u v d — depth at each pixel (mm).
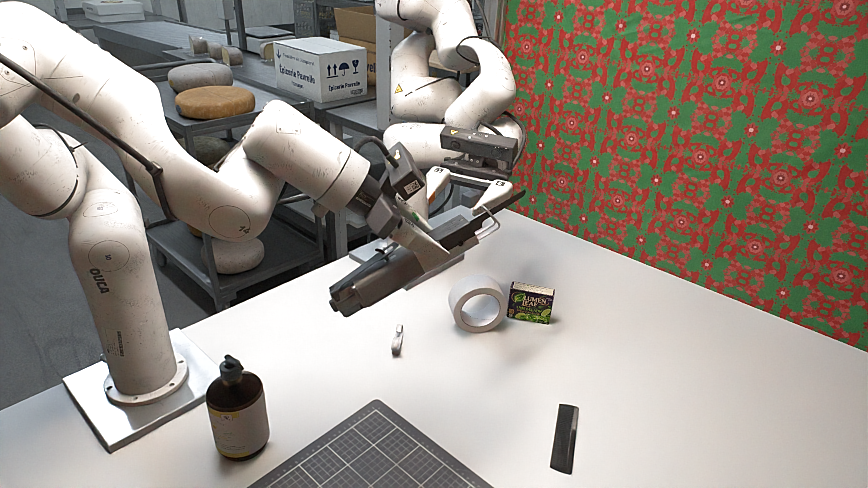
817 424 919
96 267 754
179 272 2805
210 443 835
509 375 992
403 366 1001
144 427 837
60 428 849
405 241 656
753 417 927
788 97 1038
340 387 949
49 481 768
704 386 987
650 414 923
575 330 1114
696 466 835
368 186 659
